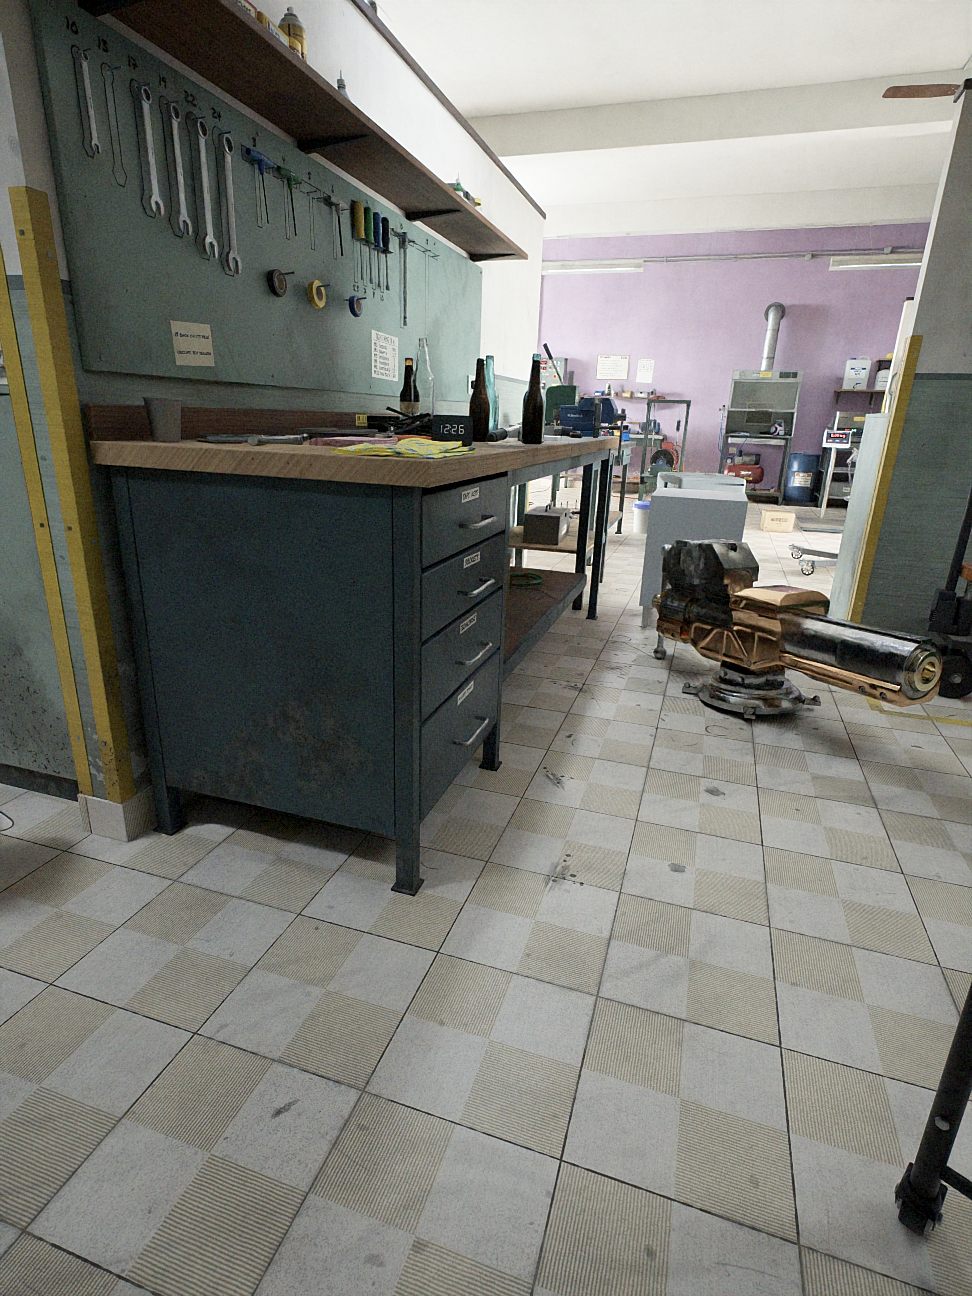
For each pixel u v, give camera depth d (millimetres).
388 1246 865
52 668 1648
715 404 9414
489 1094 1060
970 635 2685
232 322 1718
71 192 1275
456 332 3088
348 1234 876
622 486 6225
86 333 1339
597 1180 947
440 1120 1019
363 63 2155
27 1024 1153
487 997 1235
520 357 4128
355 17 2084
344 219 2129
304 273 1971
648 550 3340
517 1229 888
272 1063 1098
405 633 1311
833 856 1677
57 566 1454
